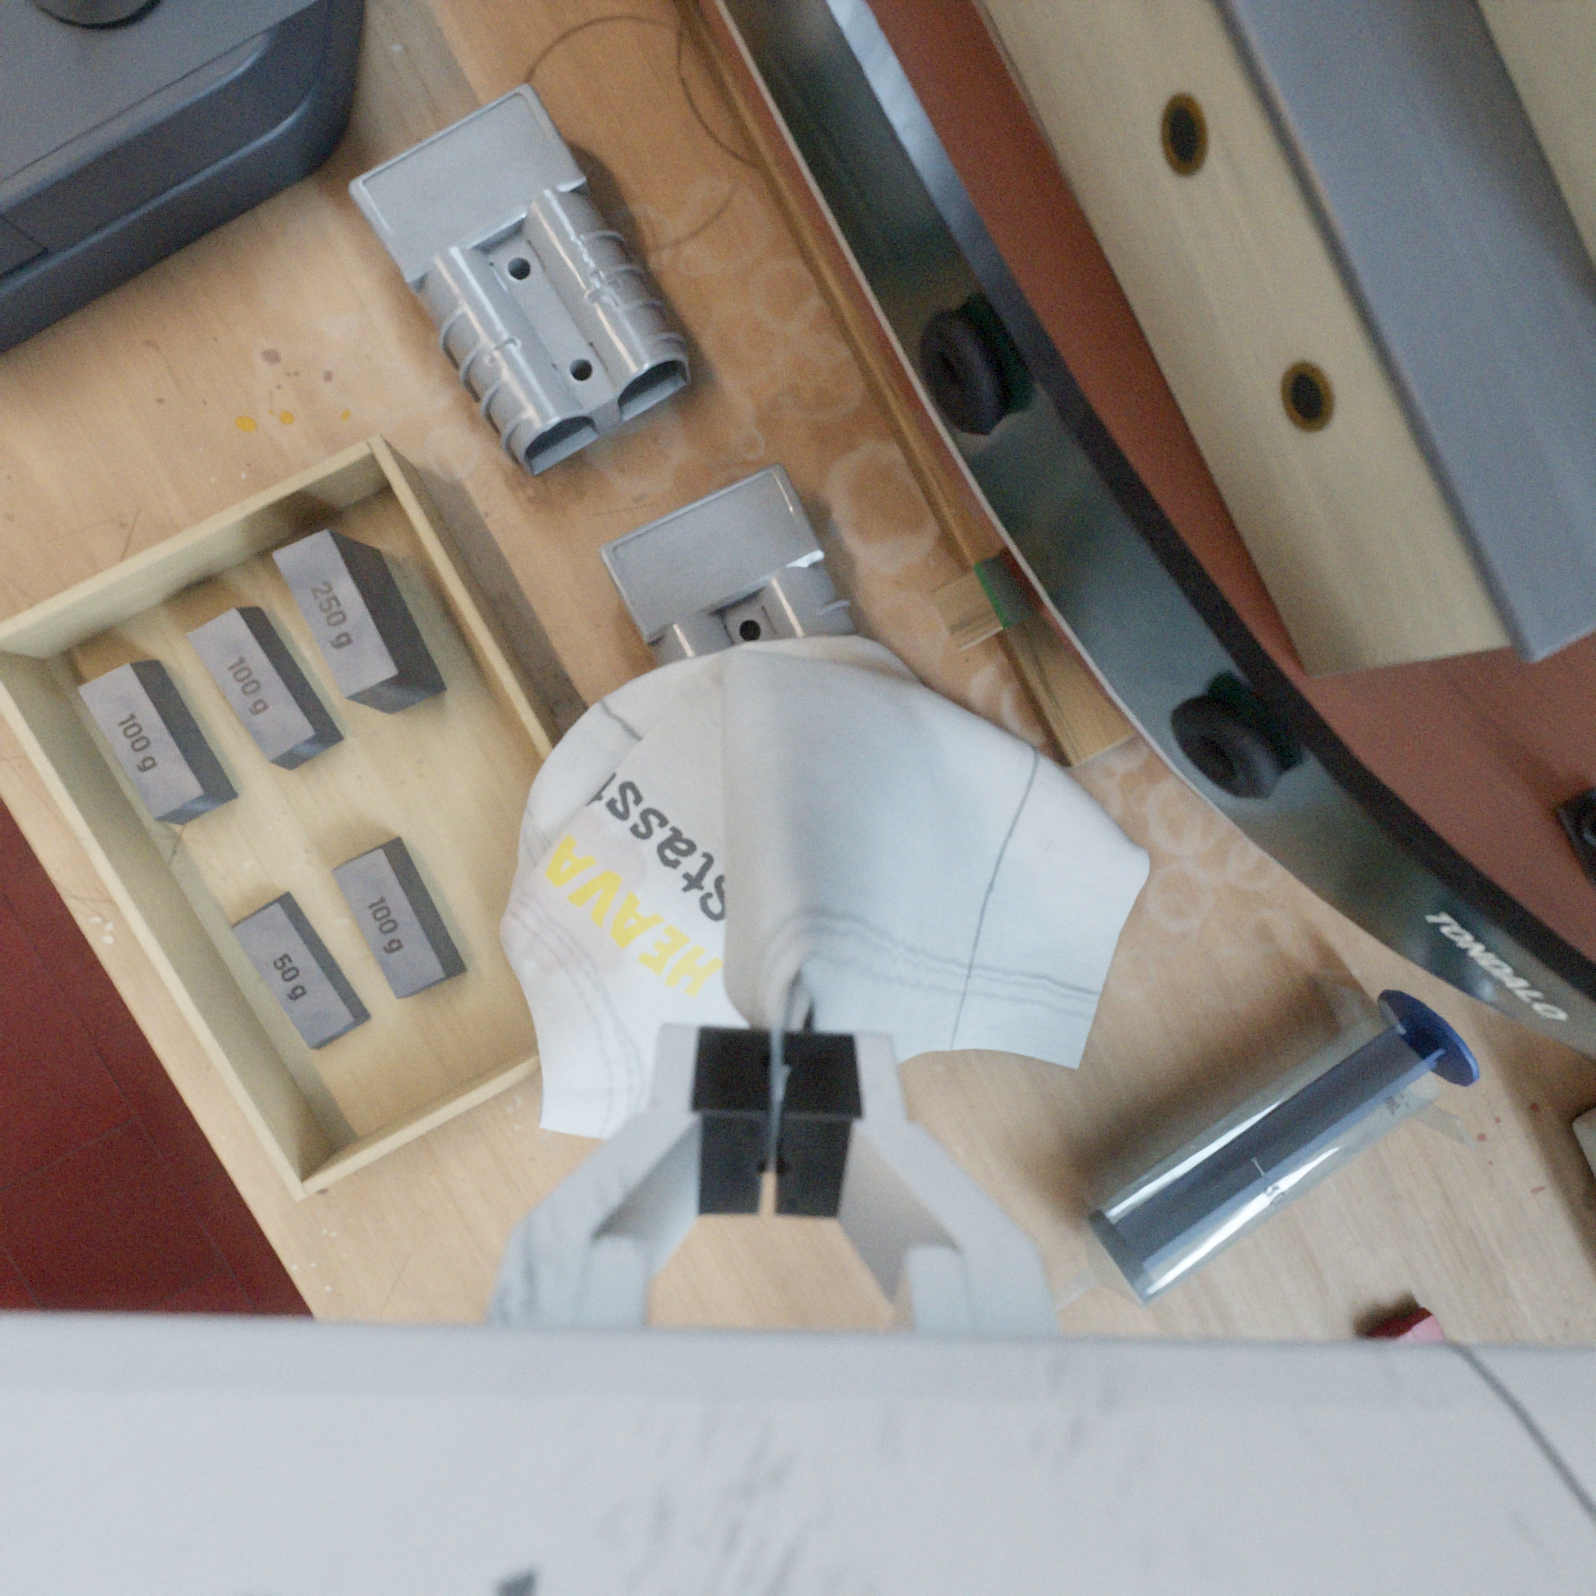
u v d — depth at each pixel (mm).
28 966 1021
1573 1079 302
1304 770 152
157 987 266
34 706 243
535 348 245
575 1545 60
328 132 253
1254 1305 297
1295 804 165
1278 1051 294
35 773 261
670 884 246
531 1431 65
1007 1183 288
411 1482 62
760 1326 284
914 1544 62
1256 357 135
